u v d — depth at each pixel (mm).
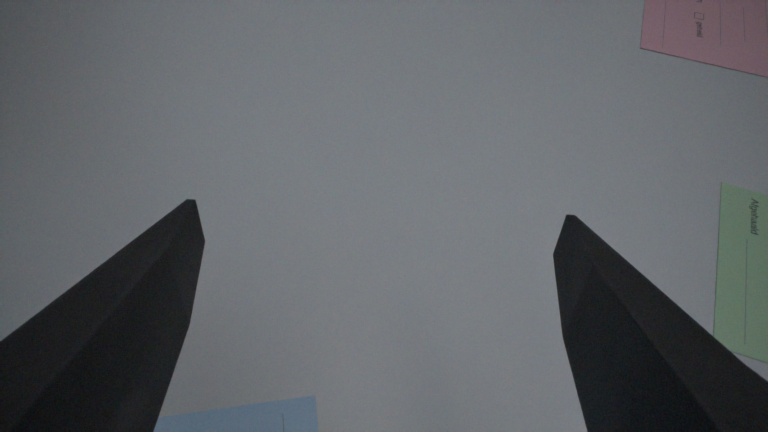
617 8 414
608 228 313
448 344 274
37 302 276
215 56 370
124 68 360
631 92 369
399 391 261
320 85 360
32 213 302
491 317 282
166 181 316
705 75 381
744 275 300
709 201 326
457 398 260
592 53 387
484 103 358
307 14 395
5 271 283
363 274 291
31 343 69
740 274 300
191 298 100
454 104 357
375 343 272
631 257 304
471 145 340
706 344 75
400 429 252
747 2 423
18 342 69
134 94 349
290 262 293
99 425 75
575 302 95
